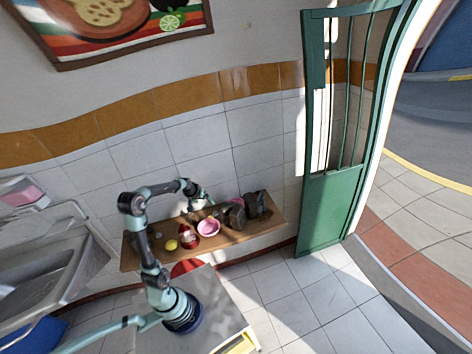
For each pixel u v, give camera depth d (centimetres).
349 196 130.3
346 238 168.1
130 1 58.6
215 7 68.6
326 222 141.6
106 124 79.9
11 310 87.0
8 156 72.5
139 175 98.9
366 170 121.7
